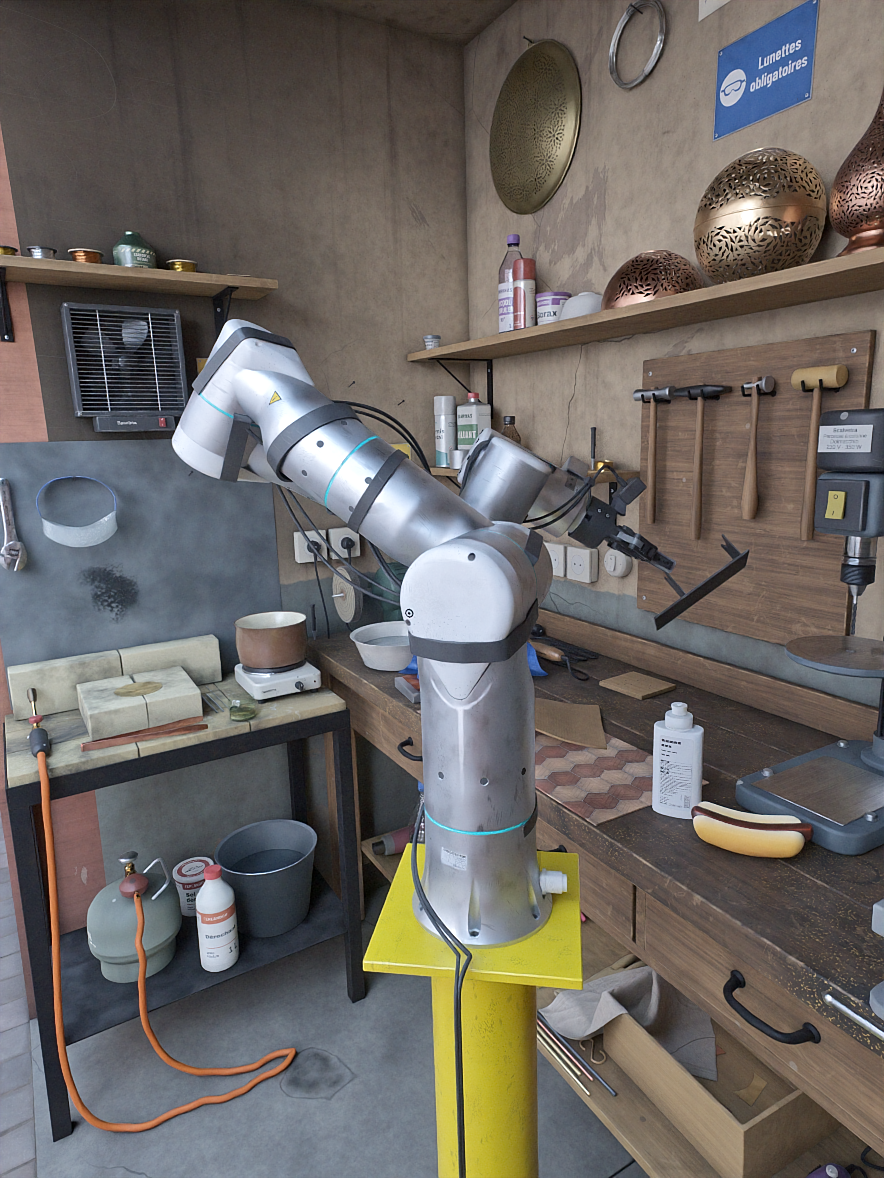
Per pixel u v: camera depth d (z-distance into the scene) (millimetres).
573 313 1585
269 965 2056
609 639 1837
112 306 1675
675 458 1596
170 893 1776
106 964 1730
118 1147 1561
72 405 1735
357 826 2167
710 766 1252
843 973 781
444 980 833
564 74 1730
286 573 2061
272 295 1926
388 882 2400
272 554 2030
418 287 2131
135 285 1699
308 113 1904
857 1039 752
